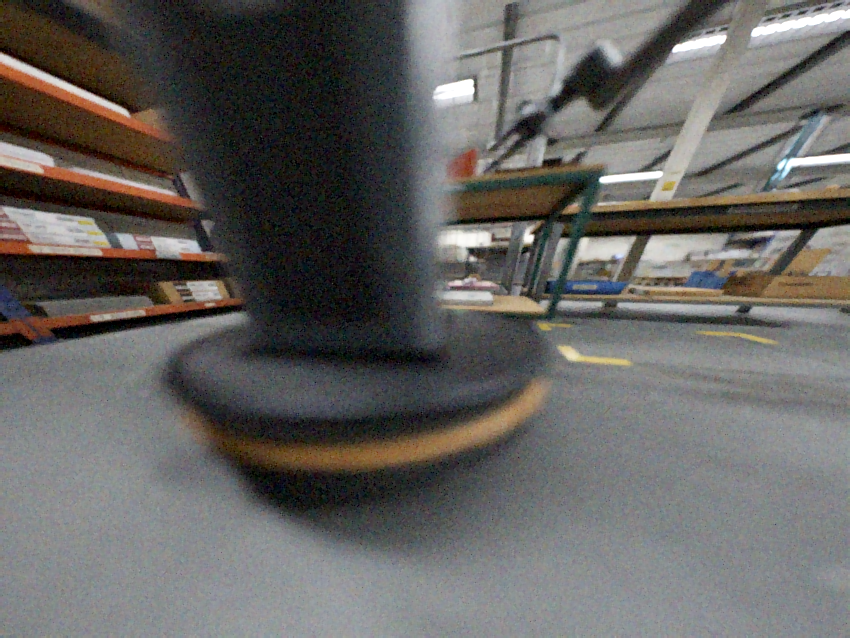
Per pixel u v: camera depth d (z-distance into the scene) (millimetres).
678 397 508
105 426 416
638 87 2701
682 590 201
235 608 191
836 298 1044
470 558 224
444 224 208
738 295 1214
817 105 2981
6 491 293
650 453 352
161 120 167
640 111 3241
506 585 204
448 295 922
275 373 233
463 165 711
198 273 1856
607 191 5801
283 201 185
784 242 6190
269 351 273
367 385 208
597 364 688
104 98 1268
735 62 1102
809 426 412
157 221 1586
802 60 2456
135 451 358
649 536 242
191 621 184
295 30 135
